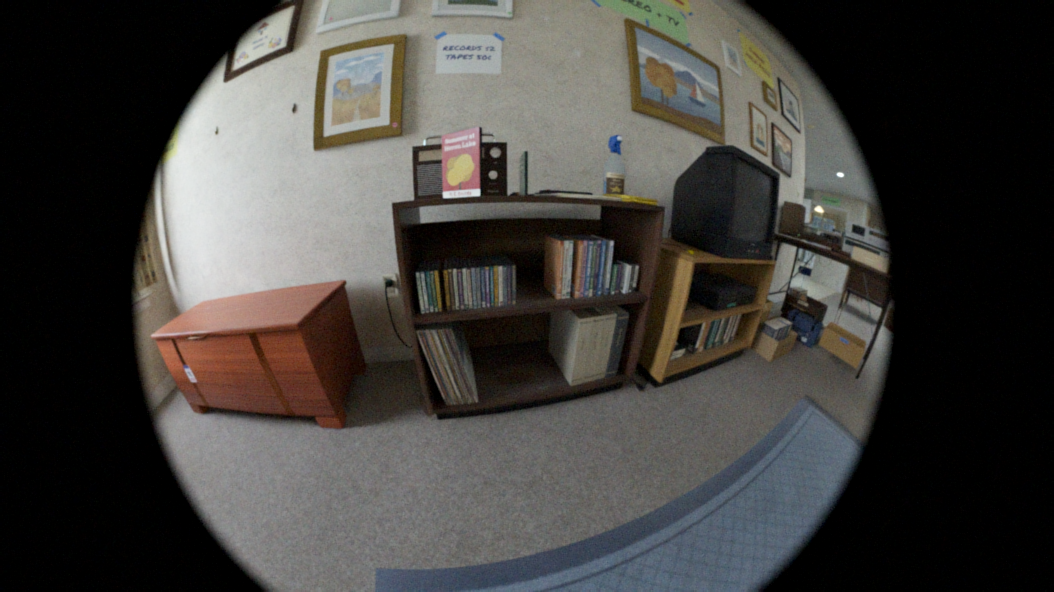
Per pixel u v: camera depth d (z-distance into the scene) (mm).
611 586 342
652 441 762
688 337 1102
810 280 2999
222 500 337
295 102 662
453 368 812
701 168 829
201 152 543
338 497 534
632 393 1008
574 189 1111
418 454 740
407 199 978
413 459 719
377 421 855
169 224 579
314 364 683
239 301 764
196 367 536
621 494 593
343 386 870
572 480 660
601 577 369
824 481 337
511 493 627
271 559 267
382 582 333
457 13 653
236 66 422
